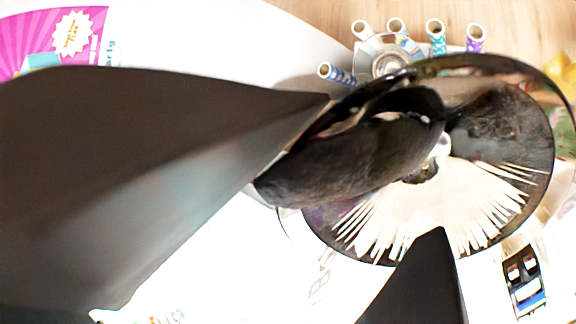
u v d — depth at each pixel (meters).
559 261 0.078
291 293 0.205
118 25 0.228
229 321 0.314
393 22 0.373
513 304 0.098
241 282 0.235
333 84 0.757
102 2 0.184
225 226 0.237
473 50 0.293
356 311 0.335
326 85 0.725
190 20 0.331
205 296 0.392
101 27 0.204
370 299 0.313
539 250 0.113
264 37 0.478
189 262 0.472
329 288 0.296
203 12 0.344
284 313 0.206
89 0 0.161
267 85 0.532
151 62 0.305
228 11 0.383
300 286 0.216
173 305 0.446
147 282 0.379
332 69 0.505
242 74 0.466
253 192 0.201
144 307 0.373
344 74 0.554
